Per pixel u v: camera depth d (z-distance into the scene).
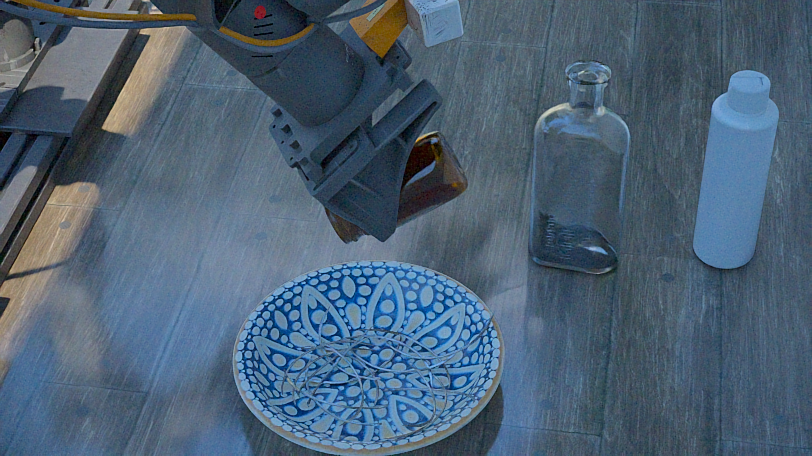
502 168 1.295
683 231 1.226
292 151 0.930
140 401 1.092
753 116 1.098
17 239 1.214
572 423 1.067
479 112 1.359
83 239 1.233
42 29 1.376
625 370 1.106
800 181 1.273
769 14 1.476
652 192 1.266
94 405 1.089
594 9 1.489
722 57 1.419
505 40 1.449
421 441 1.017
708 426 1.062
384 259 1.207
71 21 0.776
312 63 0.884
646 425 1.064
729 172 1.123
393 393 1.085
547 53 1.430
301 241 1.226
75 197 1.275
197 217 1.252
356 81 0.909
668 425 1.064
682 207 1.250
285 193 1.274
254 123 1.352
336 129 0.905
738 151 1.108
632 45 1.438
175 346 1.135
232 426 1.071
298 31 0.873
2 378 1.112
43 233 1.240
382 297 1.154
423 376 1.086
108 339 1.142
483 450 1.049
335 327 1.139
